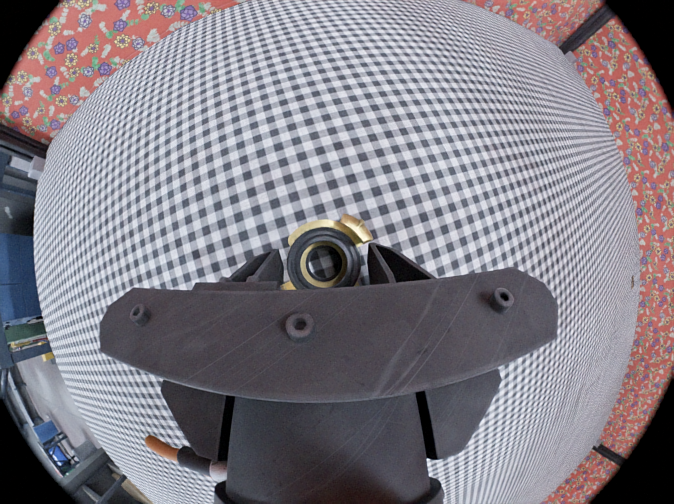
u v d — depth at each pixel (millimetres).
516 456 117
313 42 135
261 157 126
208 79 129
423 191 129
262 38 134
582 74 176
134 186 120
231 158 125
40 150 97
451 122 134
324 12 139
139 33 101
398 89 134
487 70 144
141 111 124
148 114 125
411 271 89
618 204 154
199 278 119
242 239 122
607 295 138
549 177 138
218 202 123
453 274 126
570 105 157
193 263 120
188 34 133
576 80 175
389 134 131
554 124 146
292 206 125
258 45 133
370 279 107
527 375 124
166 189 122
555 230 135
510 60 150
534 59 159
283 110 129
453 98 136
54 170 114
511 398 122
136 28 91
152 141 123
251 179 125
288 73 131
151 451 101
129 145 122
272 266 95
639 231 158
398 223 127
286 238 123
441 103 135
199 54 131
